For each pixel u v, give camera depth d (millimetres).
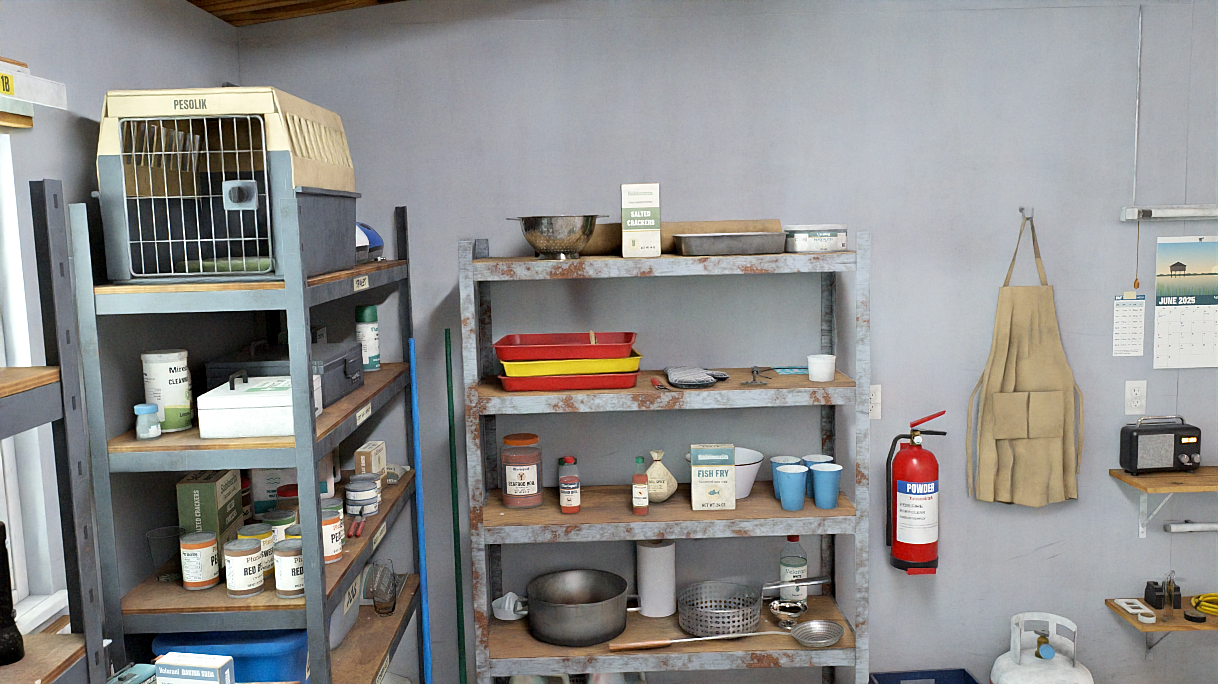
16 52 1967
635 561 3417
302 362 2090
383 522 2786
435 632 3437
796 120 3250
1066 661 3226
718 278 3307
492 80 3223
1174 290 3320
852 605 3445
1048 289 3276
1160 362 3345
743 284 3310
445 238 3280
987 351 3347
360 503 2780
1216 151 3279
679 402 2894
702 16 3208
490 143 3246
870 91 3242
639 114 3241
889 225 3294
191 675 1818
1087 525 3423
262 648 2206
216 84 3011
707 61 3224
